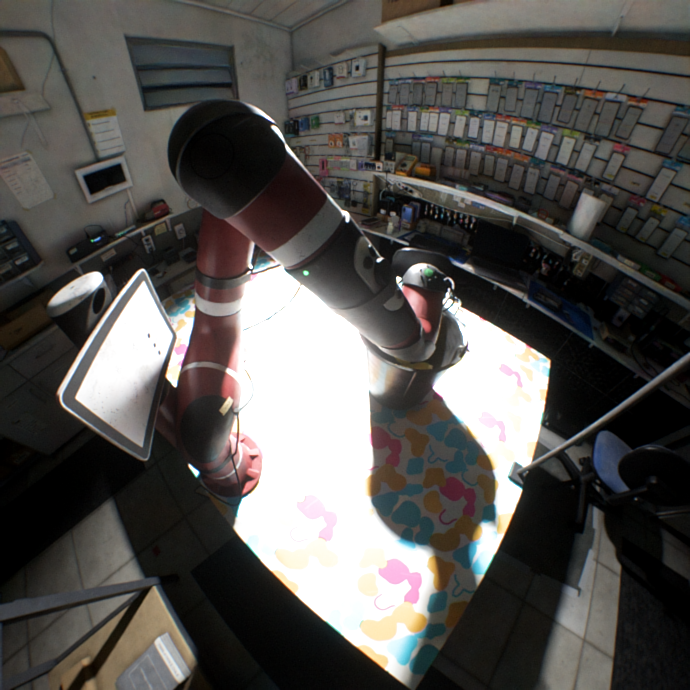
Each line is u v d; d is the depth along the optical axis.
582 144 0.614
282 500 0.545
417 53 0.800
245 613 0.662
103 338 0.199
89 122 0.664
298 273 0.233
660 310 0.613
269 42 1.029
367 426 0.709
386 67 0.971
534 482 1.086
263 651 0.540
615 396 1.063
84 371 0.163
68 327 0.160
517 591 0.661
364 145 1.396
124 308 0.245
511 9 0.369
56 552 0.615
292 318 1.053
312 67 1.168
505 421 0.688
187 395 0.346
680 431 0.660
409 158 1.186
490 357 0.895
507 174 1.003
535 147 0.791
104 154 0.834
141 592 0.533
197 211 1.638
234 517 0.497
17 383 0.708
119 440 0.196
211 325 0.426
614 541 0.680
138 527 0.871
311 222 0.194
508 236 1.151
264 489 0.563
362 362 0.884
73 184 0.784
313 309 1.096
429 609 0.328
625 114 0.411
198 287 0.381
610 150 0.538
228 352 0.434
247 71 1.112
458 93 0.842
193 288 1.265
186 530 0.930
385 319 0.296
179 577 0.733
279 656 0.531
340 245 0.216
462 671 0.449
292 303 1.129
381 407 0.755
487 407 0.734
